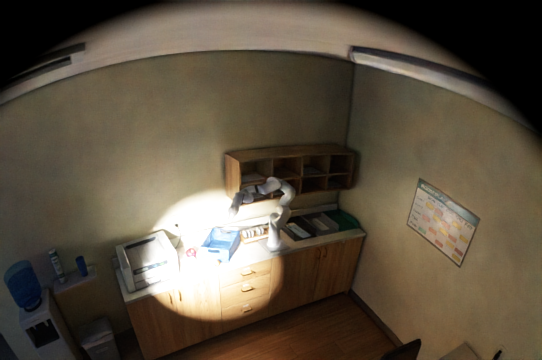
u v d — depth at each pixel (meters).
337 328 3.532
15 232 1.995
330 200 3.293
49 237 2.210
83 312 2.928
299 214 3.221
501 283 1.910
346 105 2.394
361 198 2.983
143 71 1.553
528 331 1.794
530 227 1.467
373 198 2.832
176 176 2.393
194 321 3.022
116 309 3.111
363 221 3.116
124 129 1.872
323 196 3.213
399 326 3.248
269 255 2.816
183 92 1.828
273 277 3.070
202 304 2.914
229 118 2.162
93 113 1.648
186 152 2.261
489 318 2.137
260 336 3.448
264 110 2.208
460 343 2.531
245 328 3.513
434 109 1.670
